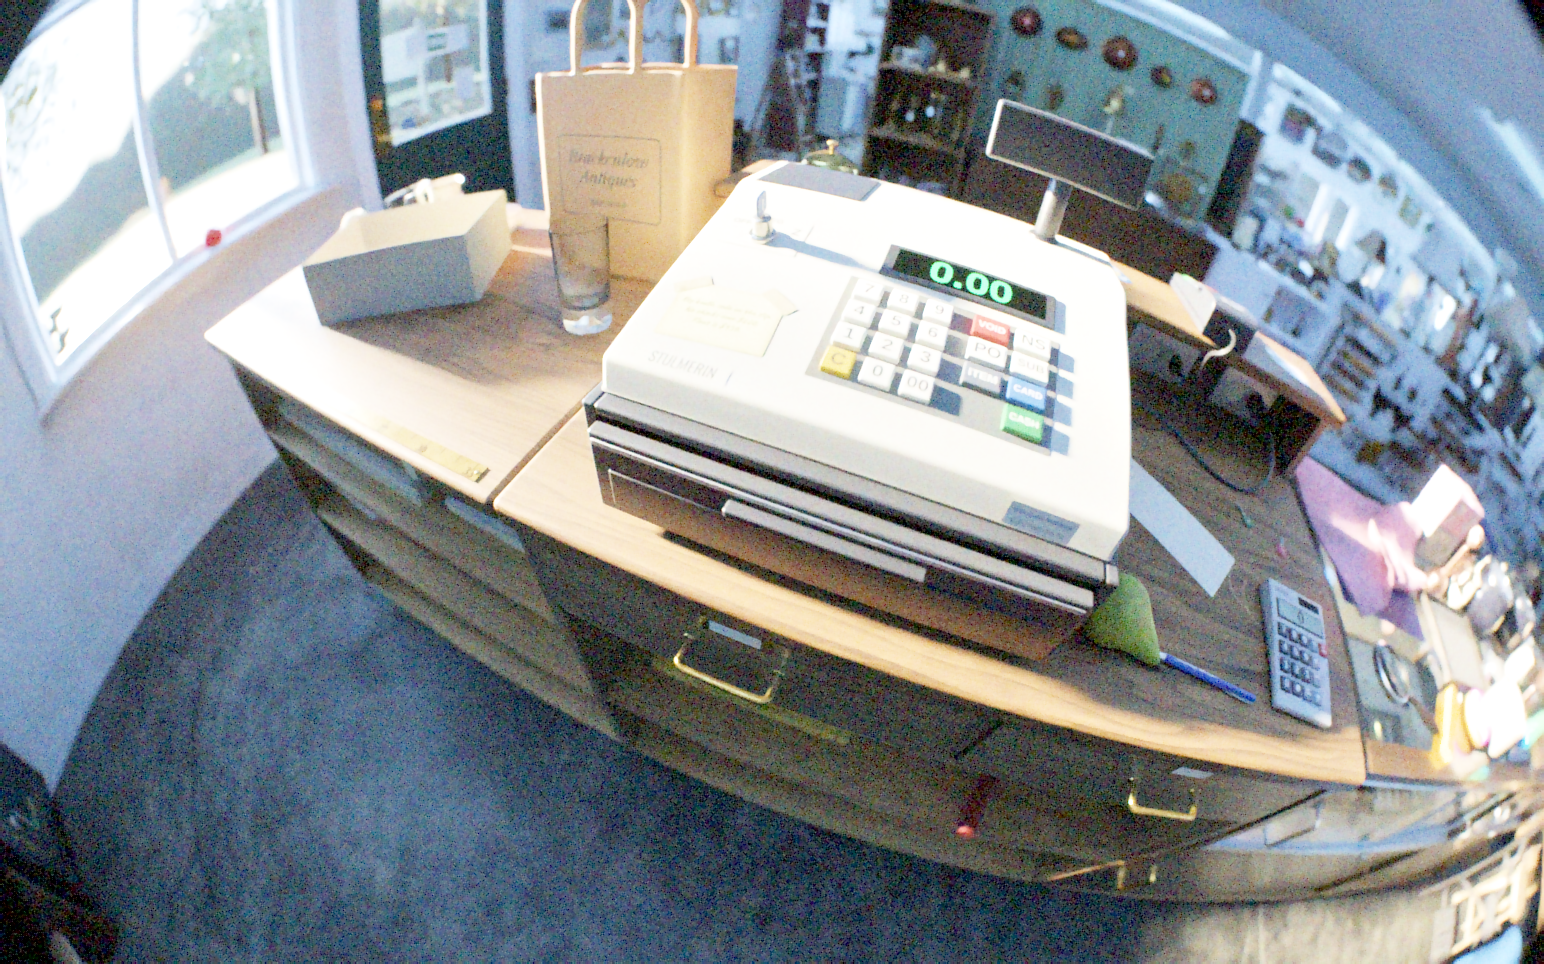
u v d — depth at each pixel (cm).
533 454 48.0
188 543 115.9
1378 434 208.0
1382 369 185.4
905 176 278.0
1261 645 39.4
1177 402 68.9
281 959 49.4
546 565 51.3
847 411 34.3
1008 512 32.4
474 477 44.6
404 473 72.2
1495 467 145.7
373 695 107.0
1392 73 144.9
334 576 127.6
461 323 62.6
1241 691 35.0
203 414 116.0
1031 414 33.7
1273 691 34.8
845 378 35.6
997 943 84.7
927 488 33.8
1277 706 33.7
